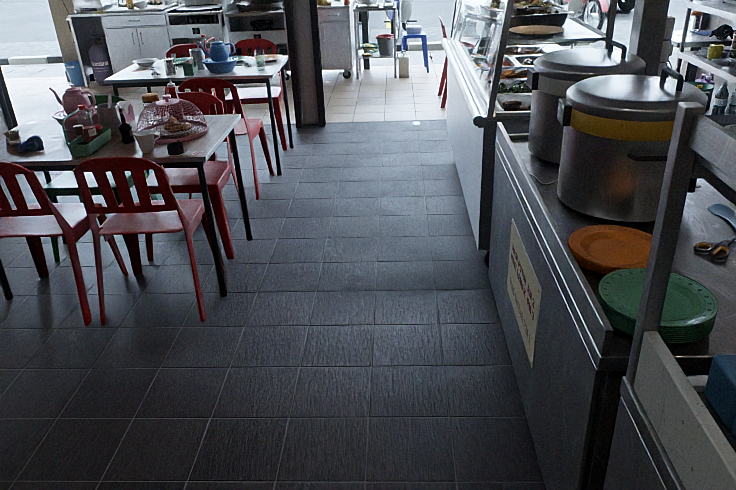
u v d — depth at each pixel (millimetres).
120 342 2798
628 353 1320
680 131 929
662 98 1717
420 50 8944
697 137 903
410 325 2827
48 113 6561
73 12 7267
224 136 3055
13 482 2099
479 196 2984
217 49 4308
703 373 1386
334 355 2651
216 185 3306
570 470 1561
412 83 7126
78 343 2803
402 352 2651
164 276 3323
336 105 6379
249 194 4314
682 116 921
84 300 2915
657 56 2500
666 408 1003
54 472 2129
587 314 1401
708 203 1982
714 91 5098
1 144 3043
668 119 1696
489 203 2972
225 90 7186
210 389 2485
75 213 3032
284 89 4949
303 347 2711
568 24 2988
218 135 3031
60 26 7665
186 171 3510
